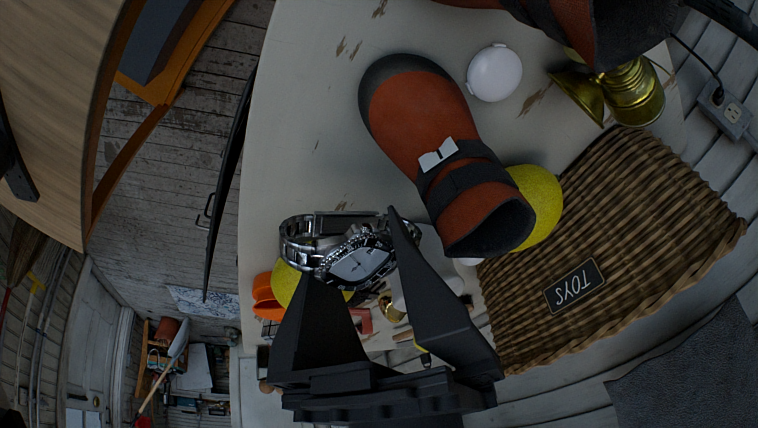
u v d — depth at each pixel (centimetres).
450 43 13.3
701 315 21.2
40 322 45.1
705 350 14.5
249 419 181.0
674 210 13.5
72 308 77.6
